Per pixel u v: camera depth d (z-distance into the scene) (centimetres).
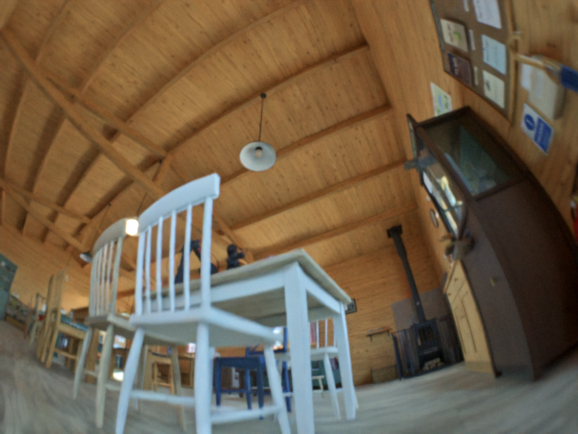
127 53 207.6
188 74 266.7
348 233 458.7
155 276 633.5
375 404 123.8
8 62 102.2
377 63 267.2
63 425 23.6
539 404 19.5
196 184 75.3
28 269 436.3
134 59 219.2
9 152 216.5
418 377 236.0
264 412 53.5
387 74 252.0
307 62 286.9
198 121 343.9
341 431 71.0
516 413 24.1
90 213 483.0
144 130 327.9
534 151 65.5
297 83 311.4
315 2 207.3
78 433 24.6
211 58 254.8
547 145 54.5
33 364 70.0
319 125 349.2
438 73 129.6
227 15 206.8
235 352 520.3
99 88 232.5
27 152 251.5
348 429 72.5
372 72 291.5
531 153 68.3
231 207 455.6
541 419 13.4
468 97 107.2
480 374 97.1
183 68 256.3
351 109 329.5
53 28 114.0
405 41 150.6
